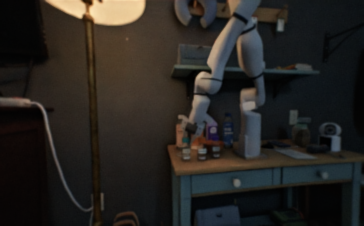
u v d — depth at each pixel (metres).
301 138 0.870
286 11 1.066
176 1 0.858
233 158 0.693
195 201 1.050
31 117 0.614
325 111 1.204
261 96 0.651
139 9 0.542
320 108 1.194
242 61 0.585
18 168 0.567
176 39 0.959
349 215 0.776
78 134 0.888
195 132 0.625
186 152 0.651
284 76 0.972
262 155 0.686
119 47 0.900
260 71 0.594
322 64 1.171
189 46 0.849
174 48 0.960
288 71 0.881
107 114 0.911
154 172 0.984
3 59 0.806
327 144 0.820
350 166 0.748
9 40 0.736
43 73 0.839
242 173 0.645
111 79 0.903
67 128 0.876
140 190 0.975
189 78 0.984
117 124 0.925
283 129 1.145
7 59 0.809
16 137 0.559
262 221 1.056
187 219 0.610
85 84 0.879
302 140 0.868
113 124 0.920
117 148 0.933
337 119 1.228
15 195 0.558
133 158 0.955
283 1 1.078
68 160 0.887
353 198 0.759
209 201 1.069
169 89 0.970
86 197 0.918
